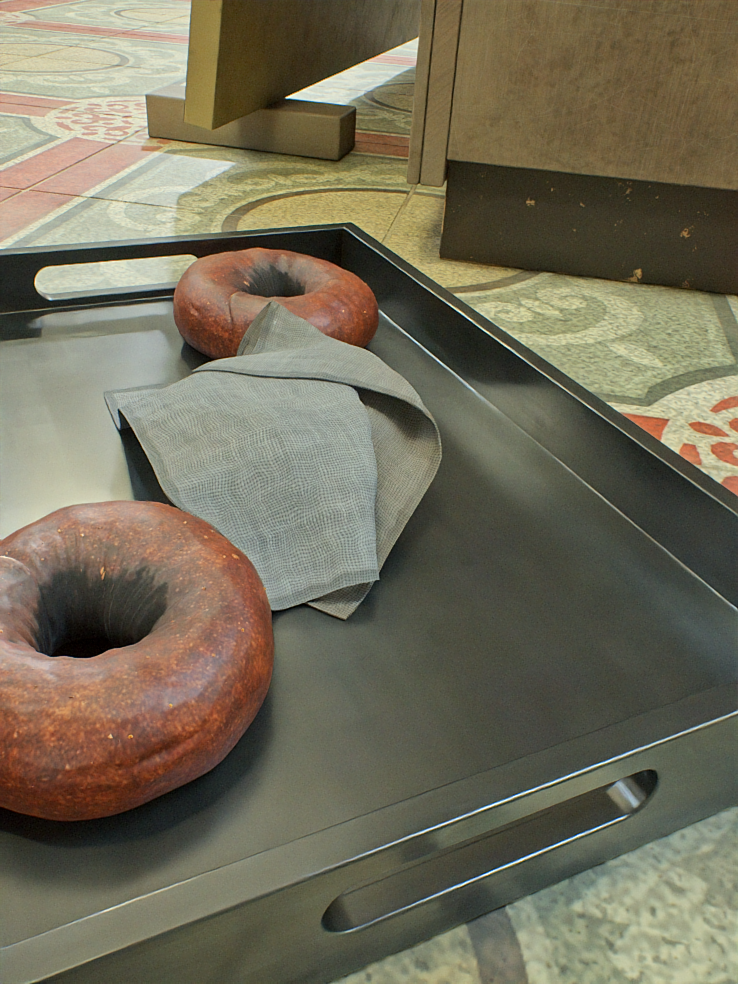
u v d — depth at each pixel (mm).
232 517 338
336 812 261
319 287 512
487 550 372
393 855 214
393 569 358
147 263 671
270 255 540
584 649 326
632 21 590
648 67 603
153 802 260
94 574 293
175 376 487
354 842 212
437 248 743
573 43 603
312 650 316
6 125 1005
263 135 968
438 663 315
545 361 446
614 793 265
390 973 238
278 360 409
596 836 256
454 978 238
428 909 235
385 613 335
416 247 742
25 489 389
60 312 549
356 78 1416
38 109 1084
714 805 280
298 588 336
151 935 190
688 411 522
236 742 268
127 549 296
